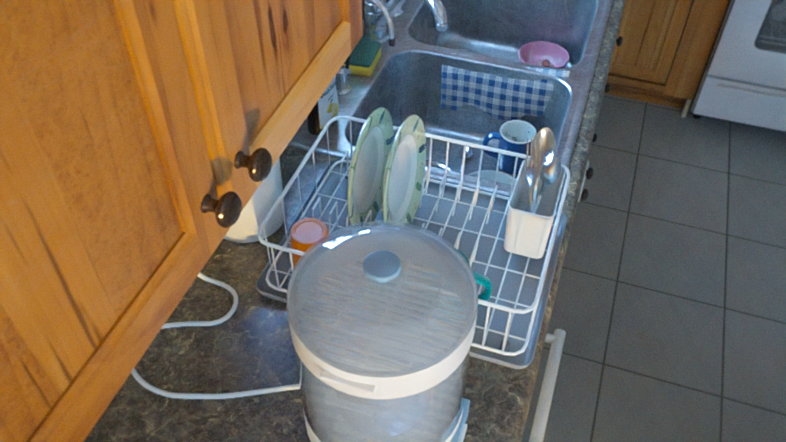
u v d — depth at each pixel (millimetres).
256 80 670
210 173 612
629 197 2638
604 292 2332
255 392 1036
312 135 1442
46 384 481
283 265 1207
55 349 481
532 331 1116
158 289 576
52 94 422
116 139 490
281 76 721
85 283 496
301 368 1071
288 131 752
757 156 2799
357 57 1577
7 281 423
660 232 2517
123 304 547
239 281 1186
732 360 2155
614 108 3006
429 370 755
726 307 2292
